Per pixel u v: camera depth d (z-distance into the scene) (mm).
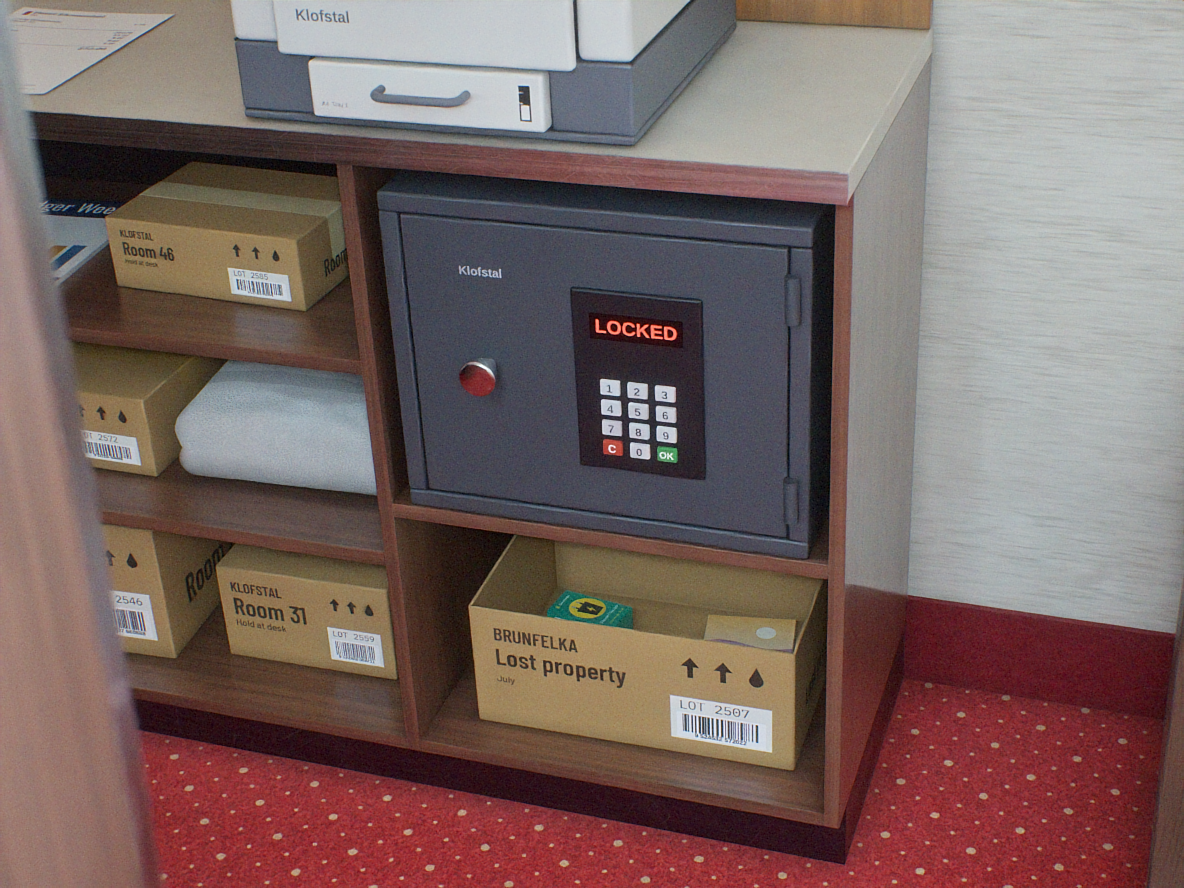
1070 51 2023
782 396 1857
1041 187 2108
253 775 2379
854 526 1955
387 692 2341
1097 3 1989
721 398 1881
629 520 1993
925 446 2320
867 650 2151
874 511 2075
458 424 2006
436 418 2012
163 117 1909
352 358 2010
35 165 578
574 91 1748
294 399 2234
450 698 2324
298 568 2346
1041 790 2281
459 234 1888
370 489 2220
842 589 1943
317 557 2367
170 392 2308
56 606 628
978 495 2329
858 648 2084
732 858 2201
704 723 2174
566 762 2203
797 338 1818
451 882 2188
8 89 559
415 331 1965
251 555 2378
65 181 2526
